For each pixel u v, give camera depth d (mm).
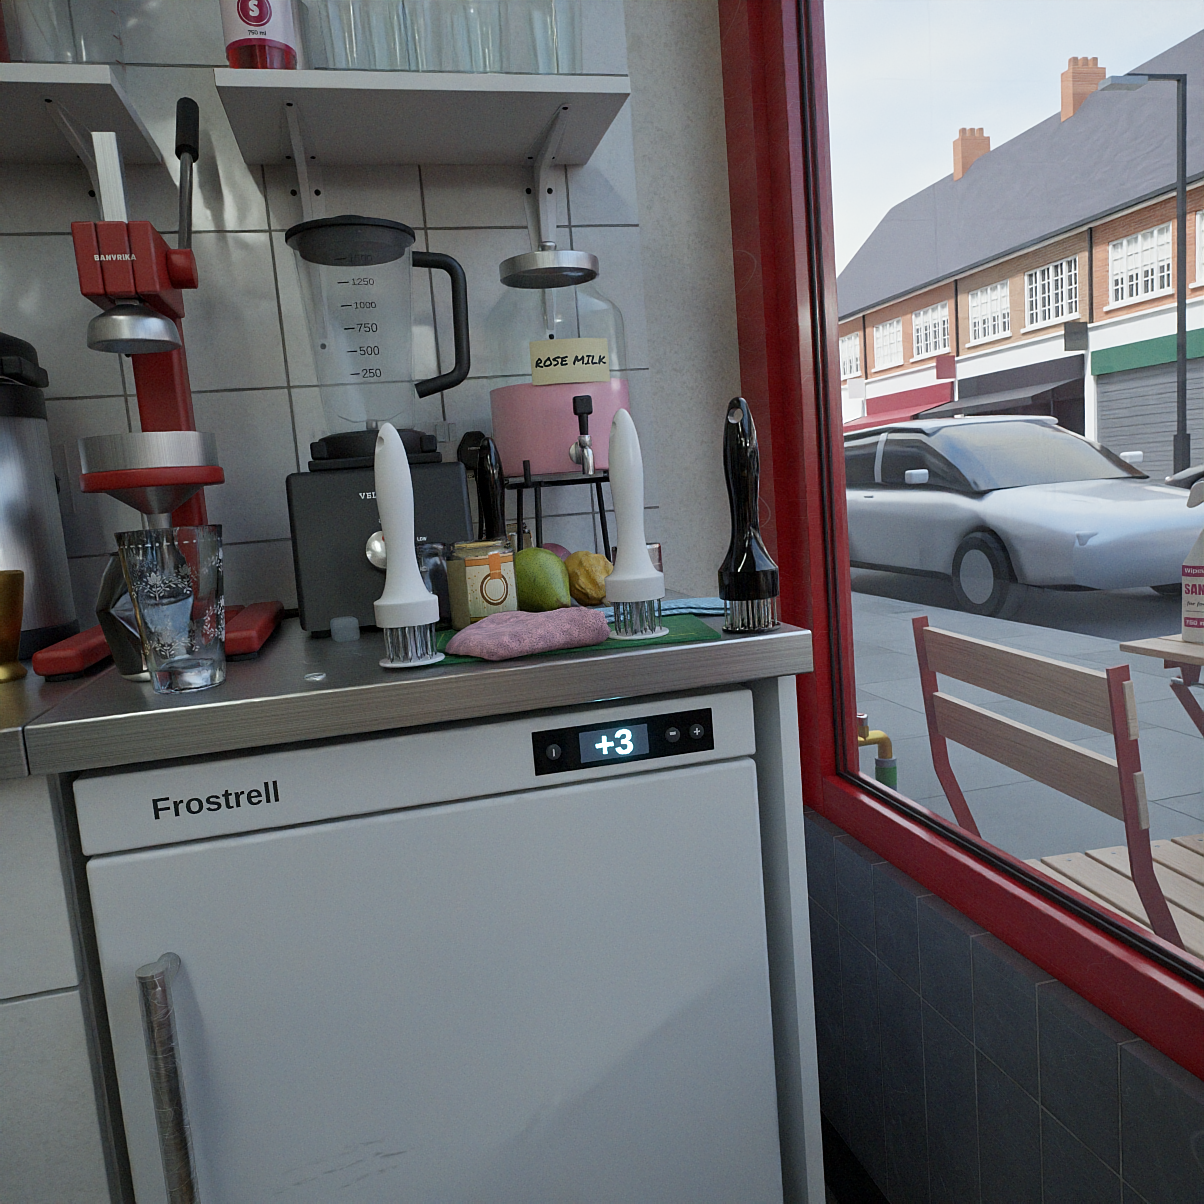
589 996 835
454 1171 822
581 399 1079
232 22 1037
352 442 1054
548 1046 830
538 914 816
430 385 1115
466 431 1321
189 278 1002
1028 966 916
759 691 914
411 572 790
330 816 766
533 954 819
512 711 773
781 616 1362
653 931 843
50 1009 750
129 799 729
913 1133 1145
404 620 779
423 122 1136
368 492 1036
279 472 1276
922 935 1075
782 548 1352
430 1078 808
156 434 931
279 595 1292
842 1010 1303
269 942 765
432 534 1046
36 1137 757
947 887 1052
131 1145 756
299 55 1147
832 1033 1344
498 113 1127
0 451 1017
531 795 806
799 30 1217
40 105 1013
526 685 773
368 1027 791
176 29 1195
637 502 829
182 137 1114
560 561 1058
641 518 835
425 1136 812
